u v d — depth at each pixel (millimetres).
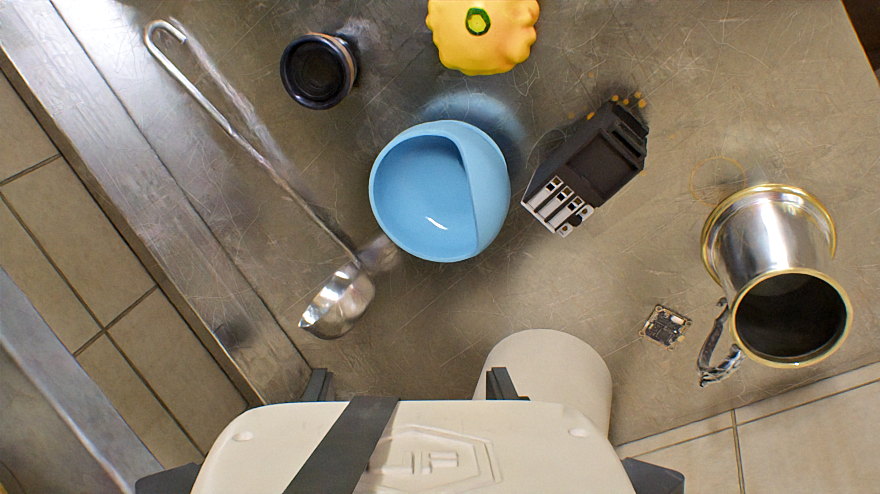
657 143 620
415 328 763
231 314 751
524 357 685
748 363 684
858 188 593
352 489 138
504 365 687
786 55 565
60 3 710
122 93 735
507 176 625
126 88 731
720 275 596
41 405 316
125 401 629
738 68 579
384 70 655
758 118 591
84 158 672
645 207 646
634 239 661
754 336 567
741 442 668
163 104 728
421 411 195
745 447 660
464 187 670
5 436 333
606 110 592
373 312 768
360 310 696
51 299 609
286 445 174
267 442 177
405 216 683
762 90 581
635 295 684
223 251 779
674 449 712
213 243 771
